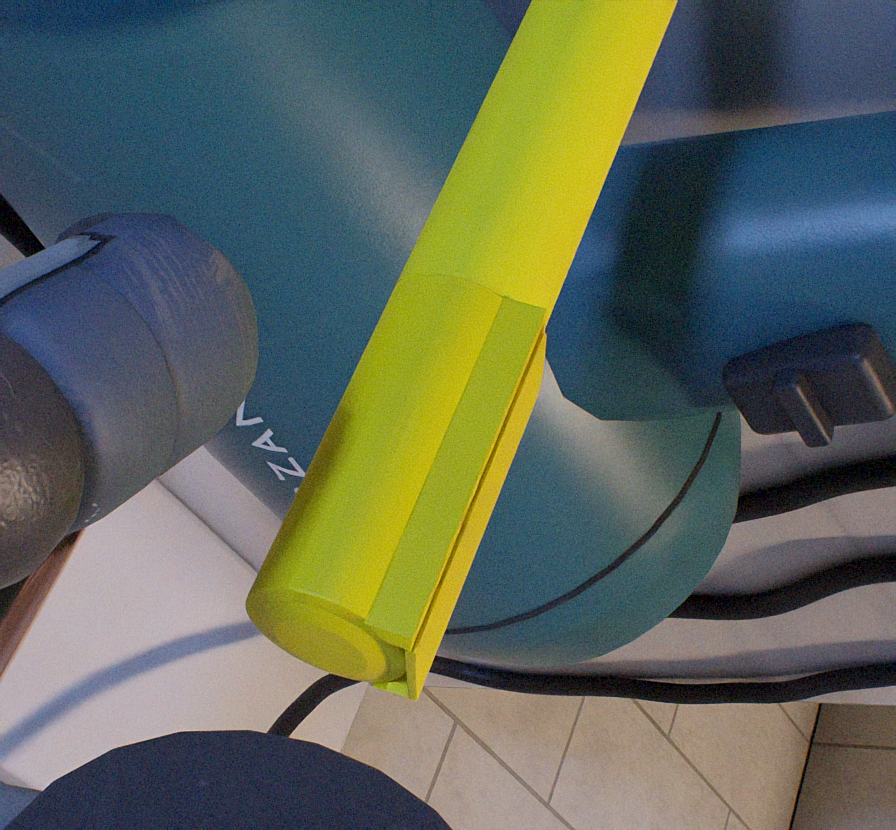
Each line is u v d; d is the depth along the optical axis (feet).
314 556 0.374
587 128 0.457
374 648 0.377
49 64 0.570
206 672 1.449
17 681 1.279
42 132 0.595
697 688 1.333
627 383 0.681
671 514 0.765
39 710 1.295
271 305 0.636
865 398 0.629
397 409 0.397
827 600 1.146
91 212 0.621
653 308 0.655
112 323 0.300
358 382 0.411
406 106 0.615
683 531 0.776
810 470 1.010
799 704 2.658
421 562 0.376
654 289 0.652
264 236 0.615
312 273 0.627
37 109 0.586
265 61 0.580
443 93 0.626
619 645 0.839
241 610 1.489
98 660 1.347
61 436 0.283
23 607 0.946
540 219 0.436
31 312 0.290
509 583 0.759
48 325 0.290
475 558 0.744
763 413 0.662
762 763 2.535
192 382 0.316
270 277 0.628
